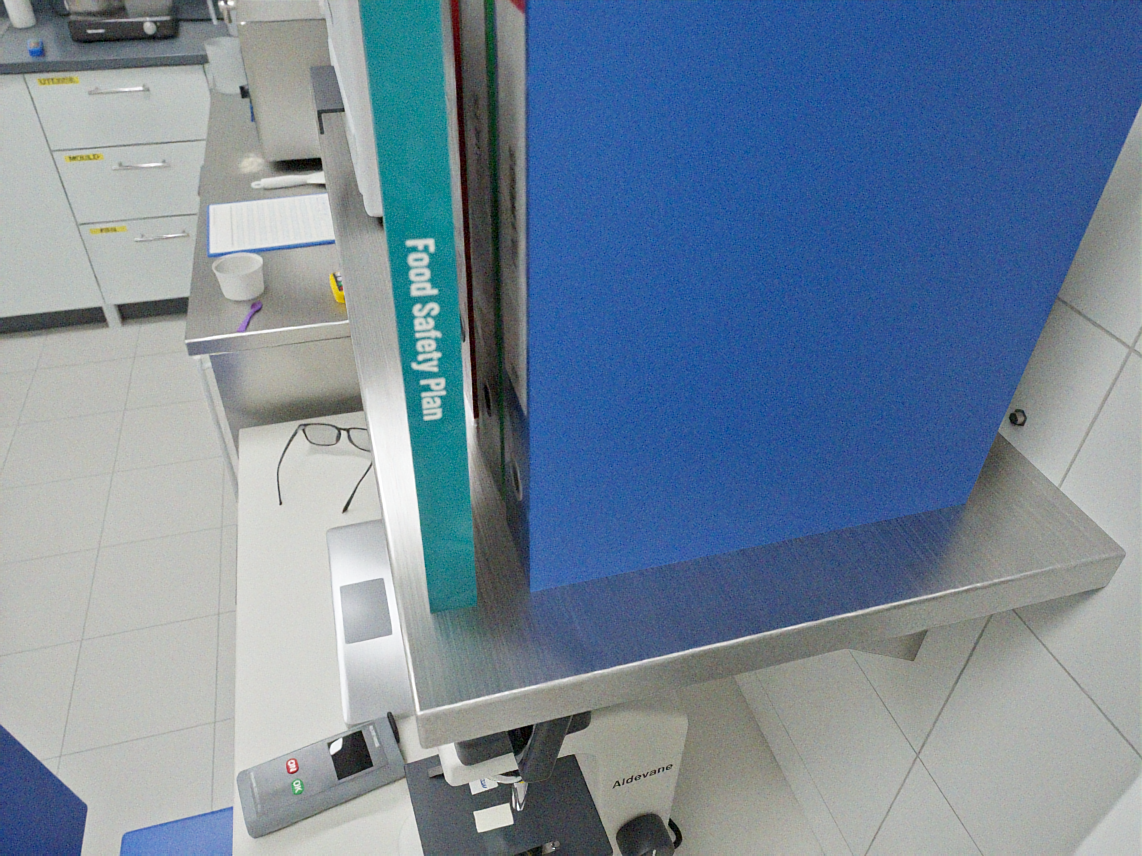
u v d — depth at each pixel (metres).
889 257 0.372
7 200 2.638
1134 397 0.456
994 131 0.346
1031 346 0.434
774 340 0.383
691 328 0.365
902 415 0.439
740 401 0.400
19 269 2.773
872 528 0.485
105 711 1.832
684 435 0.404
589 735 0.677
